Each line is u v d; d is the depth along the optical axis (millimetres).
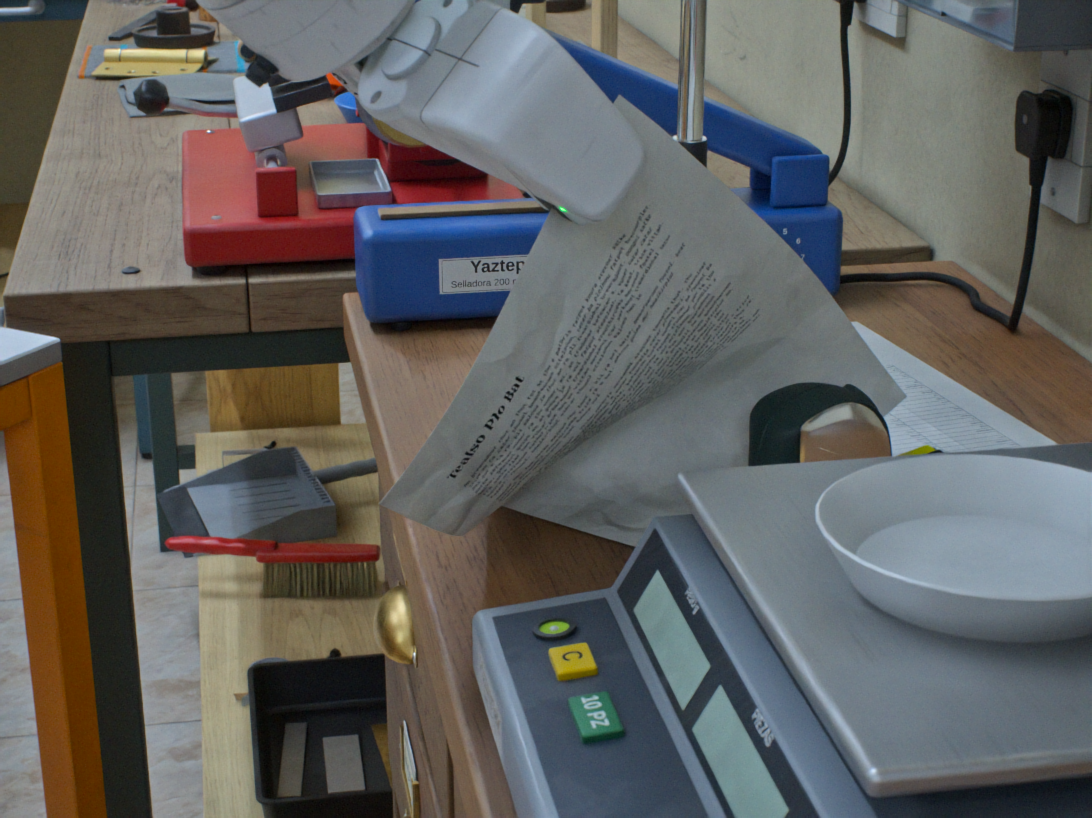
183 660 2798
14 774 2506
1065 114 1216
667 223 902
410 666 1232
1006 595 685
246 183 1520
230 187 1508
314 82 1456
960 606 648
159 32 2319
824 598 691
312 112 1973
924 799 607
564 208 774
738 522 754
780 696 669
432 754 1123
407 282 1280
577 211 753
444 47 767
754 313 980
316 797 1982
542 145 736
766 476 798
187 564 3106
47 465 1281
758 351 1023
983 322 1308
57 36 4329
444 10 802
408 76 792
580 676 754
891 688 628
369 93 807
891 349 1254
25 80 4352
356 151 1623
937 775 583
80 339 1405
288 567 2556
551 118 734
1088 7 959
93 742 1373
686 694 715
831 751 634
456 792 1004
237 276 1421
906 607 665
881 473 748
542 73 730
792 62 1822
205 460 3015
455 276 1284
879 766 583
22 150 4405
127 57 2177
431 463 867
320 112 1973
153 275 1425
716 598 742
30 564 1311
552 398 900
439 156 1501
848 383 1061
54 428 1281
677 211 903
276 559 2547
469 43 755
